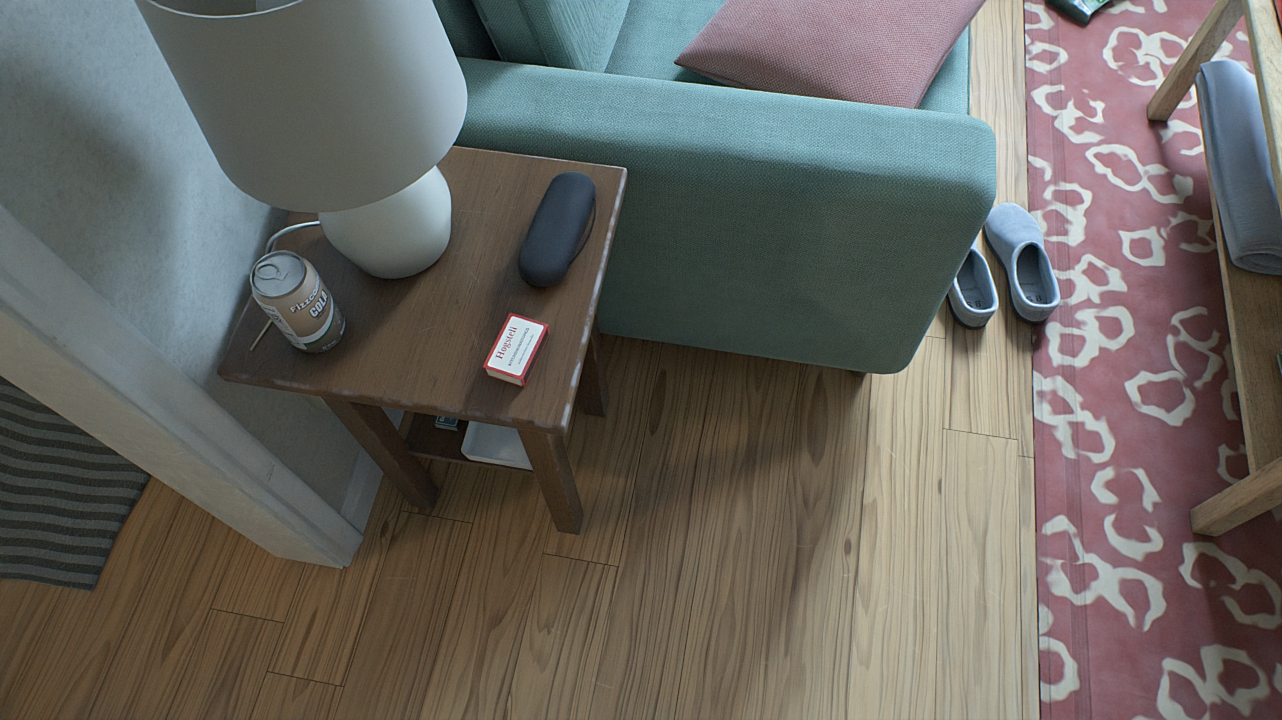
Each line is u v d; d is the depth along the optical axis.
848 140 1.103
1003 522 1.478
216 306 1.014
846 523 1.486
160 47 0.700
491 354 0.953
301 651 1.414
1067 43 1.980
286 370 0.974
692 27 1.438
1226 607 1.400
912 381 1.605
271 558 1.487
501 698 1.372
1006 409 1.574
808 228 1.163
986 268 1.642
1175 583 1.419
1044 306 1.600
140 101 0.844
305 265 0.898
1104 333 1.635
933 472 1.523
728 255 1.252
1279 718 1.322
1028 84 1.930
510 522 1.504
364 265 0.986
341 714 1.368
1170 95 1.804
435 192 0.962
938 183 1.076
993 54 1.977
